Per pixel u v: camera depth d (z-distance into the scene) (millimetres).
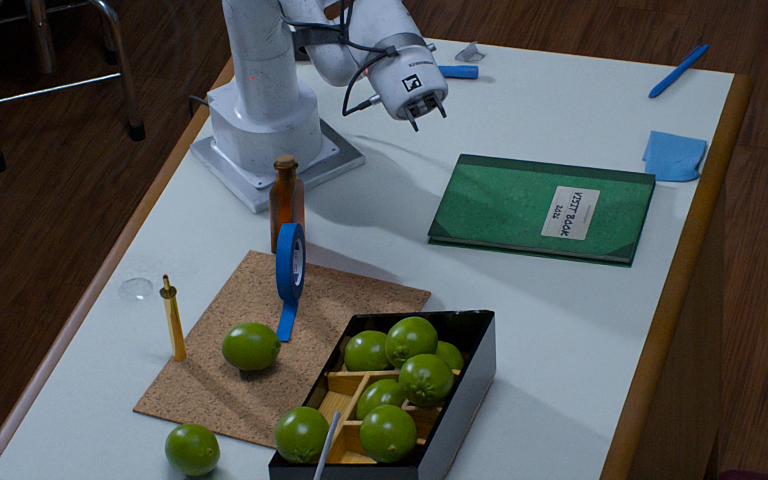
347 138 3042
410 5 4627
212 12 4664
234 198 2960
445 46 3191
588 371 2654
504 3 4605
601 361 2665
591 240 2813
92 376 2714
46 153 4331
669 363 2913
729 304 3846
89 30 4648
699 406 3229
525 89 3097
